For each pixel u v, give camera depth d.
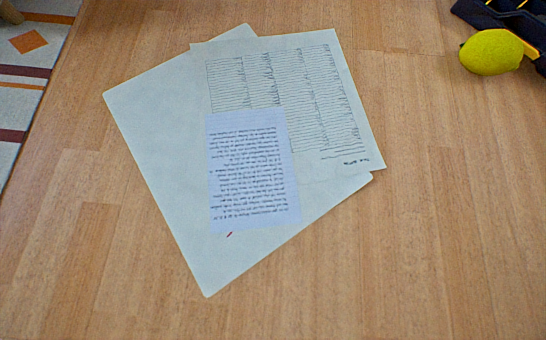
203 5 0.495
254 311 0.323
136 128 0.404
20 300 0.322
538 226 0.364
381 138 0.406
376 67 0.453
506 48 0.388
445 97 0.434
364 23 0.487
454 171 0.390
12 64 0.437
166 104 0.419
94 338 0.310
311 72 0.446
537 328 0.321
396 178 0.384
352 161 0.389
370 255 0.347
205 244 0.348
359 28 0.482
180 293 0.328
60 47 0.452
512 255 0.350
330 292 0.331
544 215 0.369
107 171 0.381
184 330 0.314
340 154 0.394
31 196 0.366
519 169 0.392
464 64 0.440
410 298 0.330
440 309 0.327
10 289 0.326
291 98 0.426
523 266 0.346
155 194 0.369
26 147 0.391
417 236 0.357
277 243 0.350
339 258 0.345
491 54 0.398
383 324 0.320
